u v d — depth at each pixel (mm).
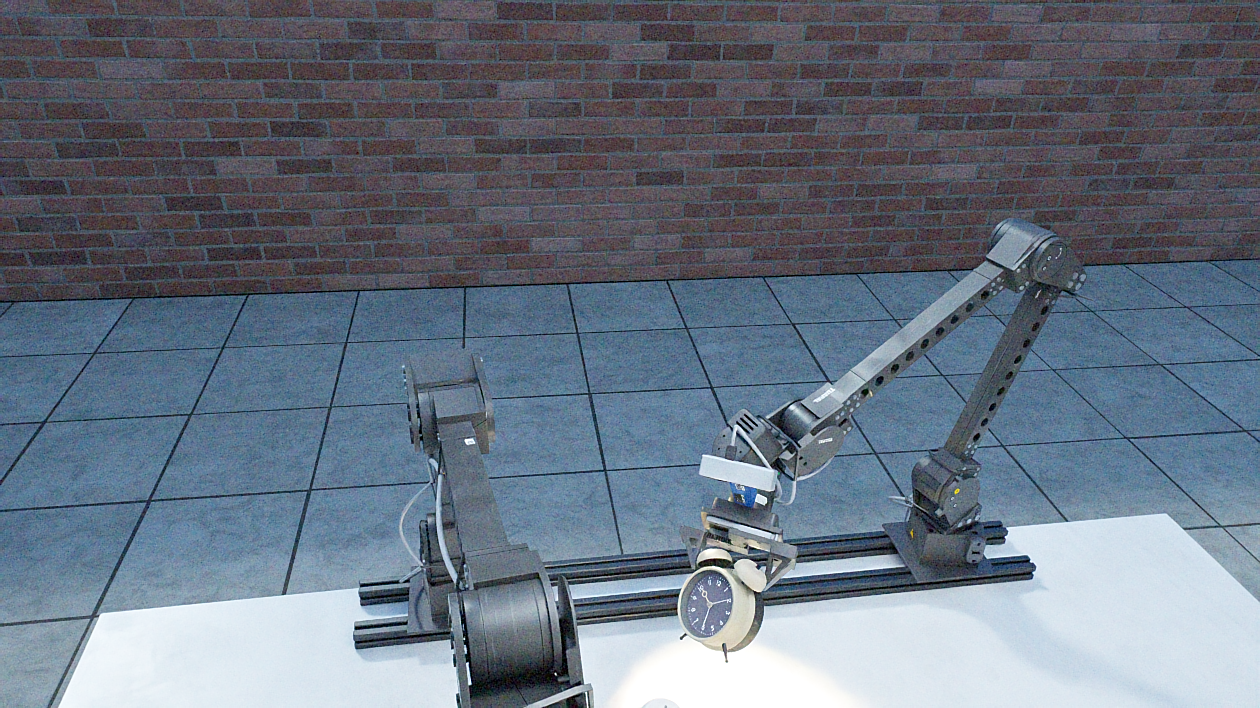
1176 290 4185
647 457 2940
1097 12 3765
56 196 3538
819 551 1503
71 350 3405
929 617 1416
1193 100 4036
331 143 3580
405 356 3447
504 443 2982
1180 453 3063
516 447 2965
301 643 1332
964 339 3710
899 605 1436
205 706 1234
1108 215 4278
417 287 3953
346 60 3434
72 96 3363
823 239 4124
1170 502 2830
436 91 3538
